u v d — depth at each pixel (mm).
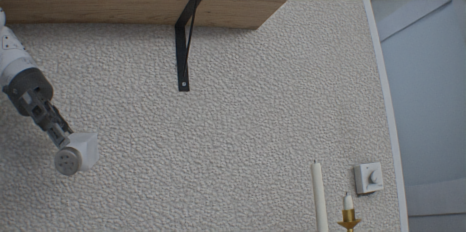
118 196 770
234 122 898
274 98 950
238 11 863
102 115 792
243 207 863
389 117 1078
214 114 884
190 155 844
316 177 726
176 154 833
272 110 941
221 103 896
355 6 1123
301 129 959
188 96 871
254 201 875
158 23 874
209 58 909
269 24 991
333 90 1021
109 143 786
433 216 1972
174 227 798
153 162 812
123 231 758
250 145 901
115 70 822
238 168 878
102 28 829
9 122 715
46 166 727
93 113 786
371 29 1127
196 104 874
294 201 912
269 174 903
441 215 1916
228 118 895
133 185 786
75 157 547
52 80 766
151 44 864
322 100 1000
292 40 1007
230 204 853
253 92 932
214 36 926
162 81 856
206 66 902
